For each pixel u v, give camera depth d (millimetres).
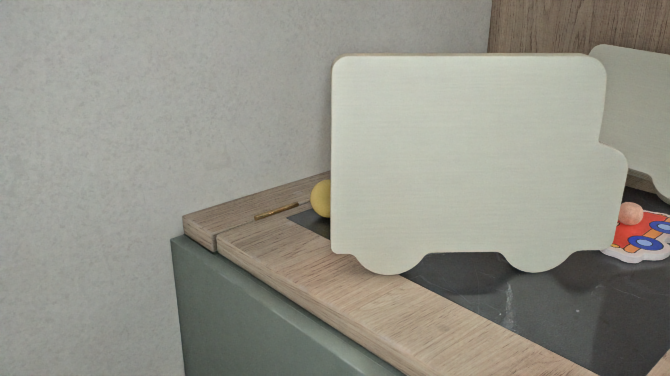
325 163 917
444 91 546
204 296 721
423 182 579
